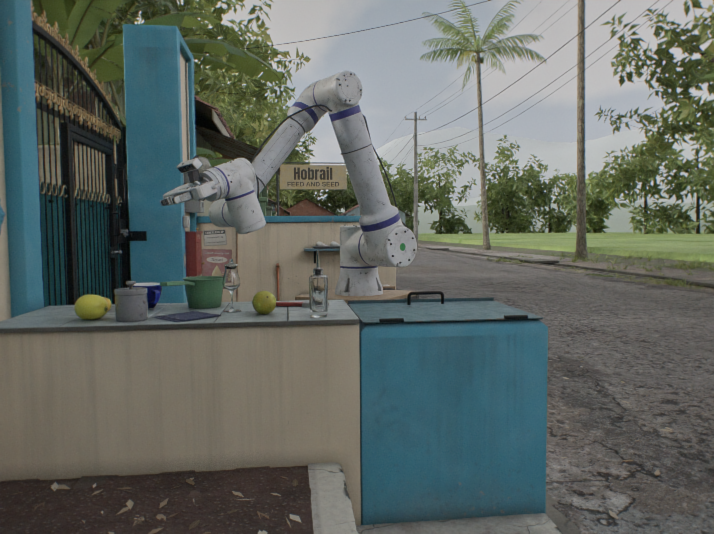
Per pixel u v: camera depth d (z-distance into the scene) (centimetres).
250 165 189.3
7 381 155.1
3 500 144.3
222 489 149.4
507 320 172.5
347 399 166.3
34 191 190.4
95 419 158.4
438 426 170.0
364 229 222.9
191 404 161.2
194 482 154.0
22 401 155.8
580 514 215.4
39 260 193.6
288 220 537.1
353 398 166.5
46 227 312.2
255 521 132.6
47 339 155.6
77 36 598.0
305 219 538.9
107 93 660.5
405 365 167.7
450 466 171.1
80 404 157.6
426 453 170.0
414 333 167.4
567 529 204.0
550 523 169.3
